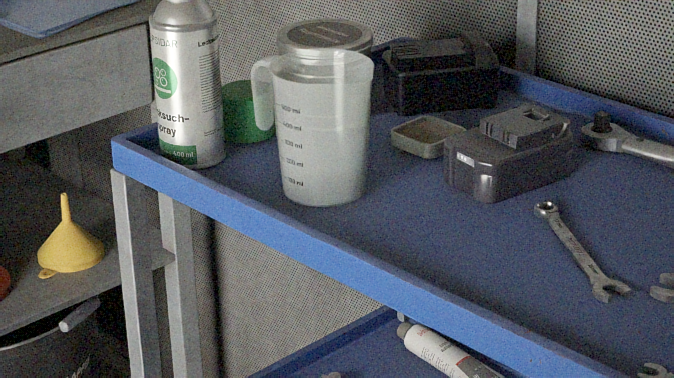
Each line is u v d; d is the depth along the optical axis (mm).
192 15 1235
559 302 1054
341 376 1606
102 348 2502
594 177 1263
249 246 2037
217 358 2212
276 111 1195
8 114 1706
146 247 1364
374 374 1608
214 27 1252
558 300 1056
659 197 1221
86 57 1764
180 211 1981
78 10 1812
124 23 1793
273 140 1358
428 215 1197
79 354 2051
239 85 1366
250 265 2051
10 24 1768
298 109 1169
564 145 1241
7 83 1691
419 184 1256
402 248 1141
